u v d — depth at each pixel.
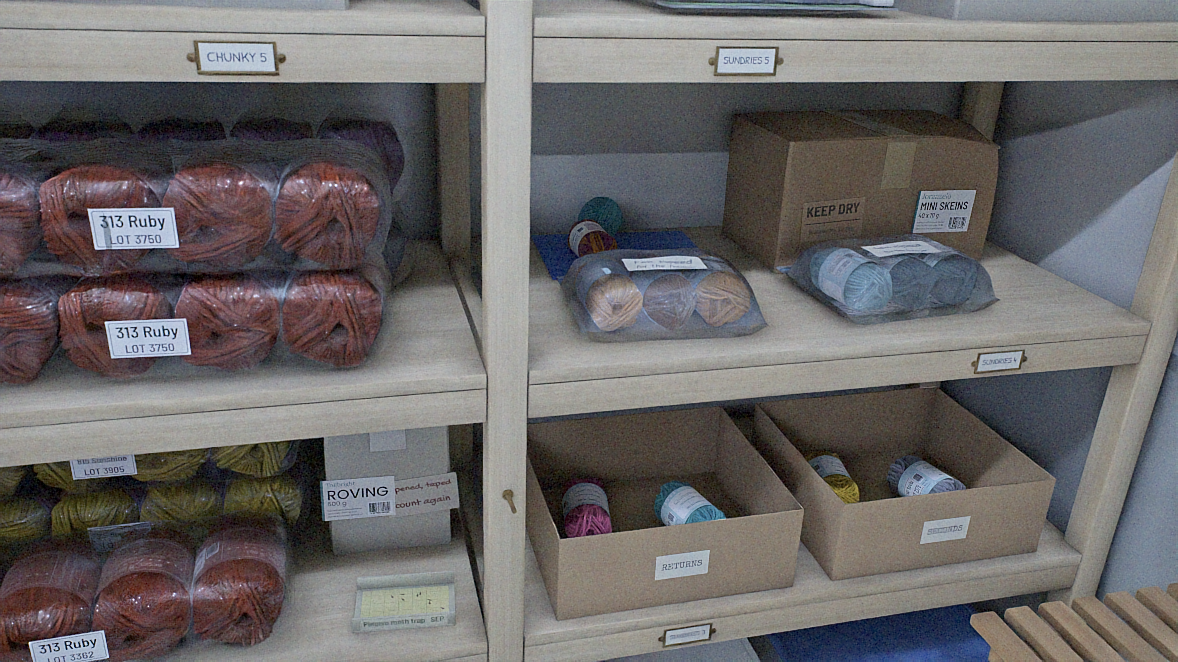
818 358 1.162
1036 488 1.375
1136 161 1.366
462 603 1.271
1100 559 1.442
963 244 1.471
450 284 1.303
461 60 0.914
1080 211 1.473
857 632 1.543
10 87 1.272
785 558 1.304
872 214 1.400
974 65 1.058
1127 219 1.387
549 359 1.096
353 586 1.294
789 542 1.295
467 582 1.311
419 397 1.045
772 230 1.390
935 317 1.264
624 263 1.182
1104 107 1.415
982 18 1.075
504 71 0.925
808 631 1.540
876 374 1.196
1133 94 1.364
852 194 1.377
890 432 1.655
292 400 1.007
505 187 0.972
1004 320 1.264
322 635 1.205
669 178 1.566
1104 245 1.432
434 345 1.118
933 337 1.201
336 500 1.318
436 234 1.502
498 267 1.005
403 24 0.887
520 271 1.013
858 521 1.312
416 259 1.390
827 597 1.330
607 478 1.540
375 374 1.042
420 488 1.341
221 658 1.163
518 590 1.183
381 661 1.174
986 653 1.512
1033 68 1.079
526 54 0.924
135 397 0.973
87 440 0.969
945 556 1.383
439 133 1.384
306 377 1.029
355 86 1.382
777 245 1.379
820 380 1.177
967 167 1.417
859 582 1.346
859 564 1.345
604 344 1.140
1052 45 1.073
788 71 1.004
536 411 1.090
